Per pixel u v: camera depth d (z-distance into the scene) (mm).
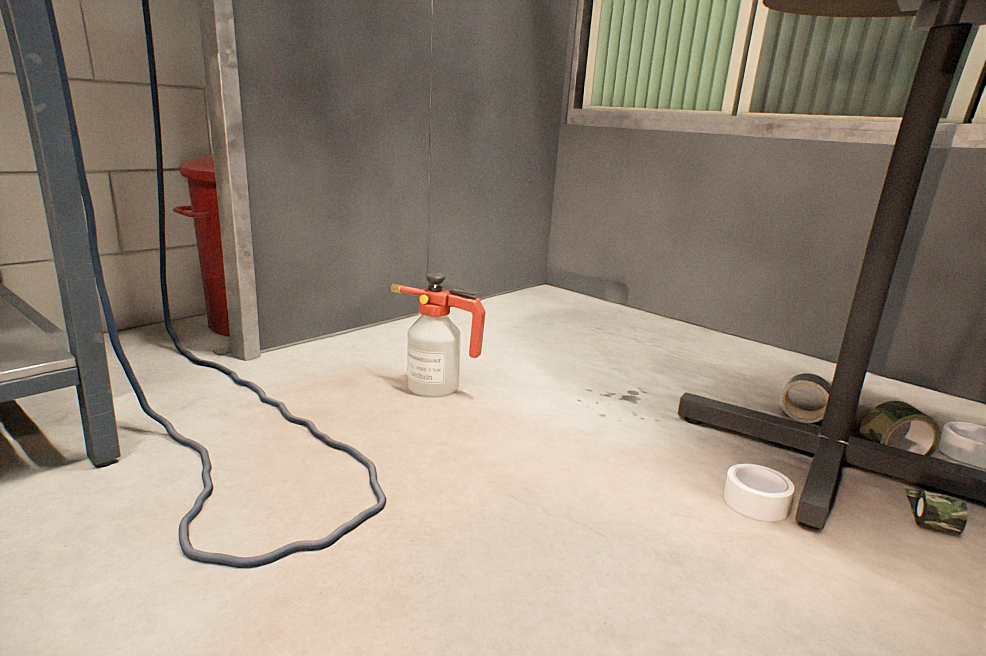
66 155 986
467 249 2071
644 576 947
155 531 994
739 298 1922
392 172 1786
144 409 1246
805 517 1065
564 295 2286
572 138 2204
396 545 981
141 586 888
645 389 1559
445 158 1907
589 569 953
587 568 955
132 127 1653
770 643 847
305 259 1666
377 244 1813
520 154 2129
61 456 1177
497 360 1684
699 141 1911
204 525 1010
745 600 915
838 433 1251
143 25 1615
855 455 1248
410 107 1773
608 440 1314
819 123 1703
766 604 911
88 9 1534
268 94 1491
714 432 1373
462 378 1565
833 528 1084
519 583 919
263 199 1547
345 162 1675
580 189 2222
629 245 2135
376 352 1697
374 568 933
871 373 1731
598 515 1076
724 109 1870
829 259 1739
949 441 1331
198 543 971
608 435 1334
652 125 2012
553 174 2275
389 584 905
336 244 1719
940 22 798
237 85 1422
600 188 2167
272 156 1535
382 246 1828
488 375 1590
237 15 1403
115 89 1607
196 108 1744
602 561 971
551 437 1312
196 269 1854
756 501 1083
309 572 922
